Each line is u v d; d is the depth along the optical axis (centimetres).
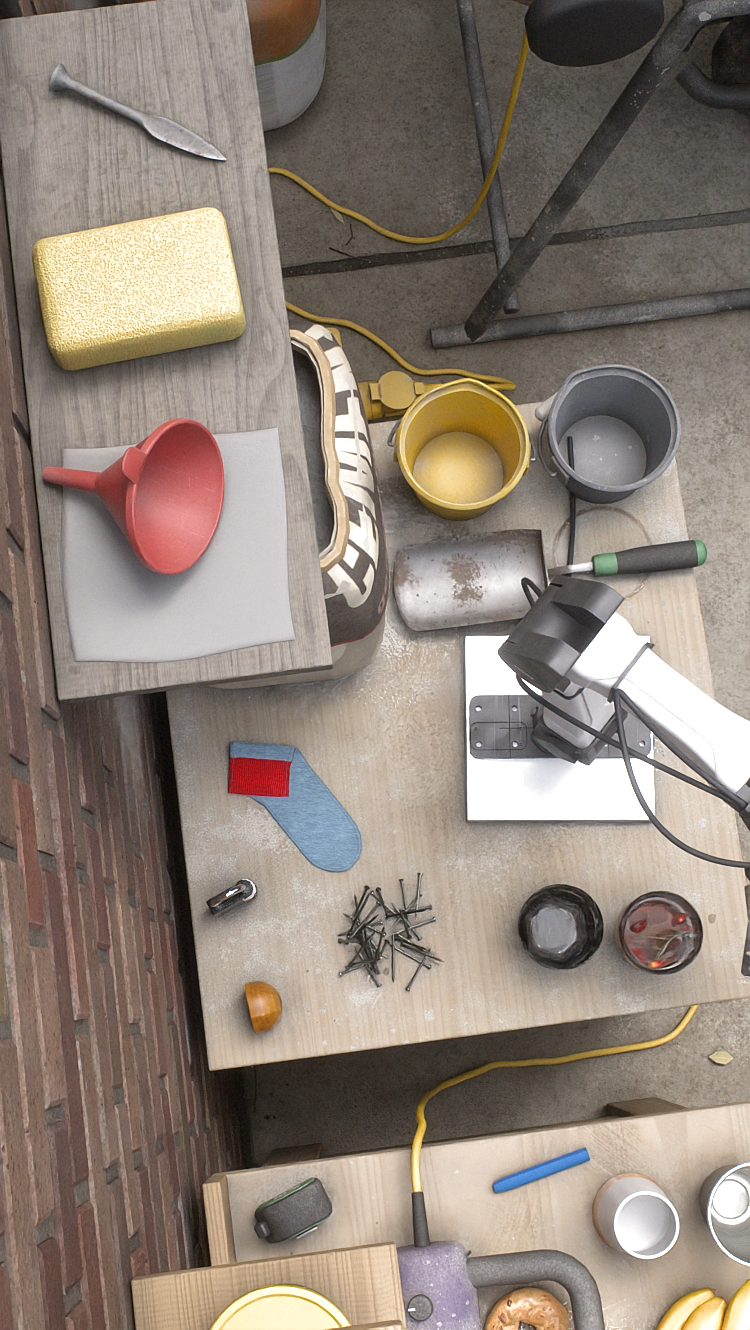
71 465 144.2
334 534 171.8
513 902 205.8
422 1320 176.0
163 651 141.6
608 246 285.2
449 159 287.8
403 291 284.1
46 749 136.0
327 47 291.2
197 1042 217.9
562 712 168.1
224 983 204.3
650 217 286.1
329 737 209.1
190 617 142.1
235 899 200.0
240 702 209.8
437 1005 203.9
